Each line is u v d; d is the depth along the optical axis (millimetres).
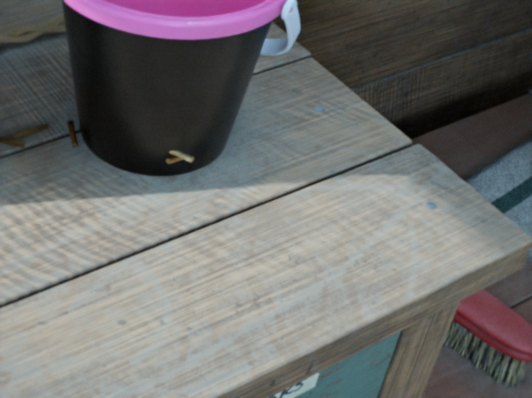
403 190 937
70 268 822
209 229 872
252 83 1016
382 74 1684
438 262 880
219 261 849
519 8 1799
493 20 1774
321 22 1519
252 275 843
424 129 1859
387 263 871
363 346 843
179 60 808
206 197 898
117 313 797
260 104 995
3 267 813
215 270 841
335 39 1561
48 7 1062
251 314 814
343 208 911
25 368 750
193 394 754
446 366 1369
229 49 818
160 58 806
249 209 901
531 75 1963
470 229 913
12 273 810
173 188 900
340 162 952
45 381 745
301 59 1059
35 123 936
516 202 1597
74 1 788
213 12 941
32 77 981
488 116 1757
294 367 796
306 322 816
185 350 781
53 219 856
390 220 908
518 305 1462
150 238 856
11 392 734
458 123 1732
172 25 773
